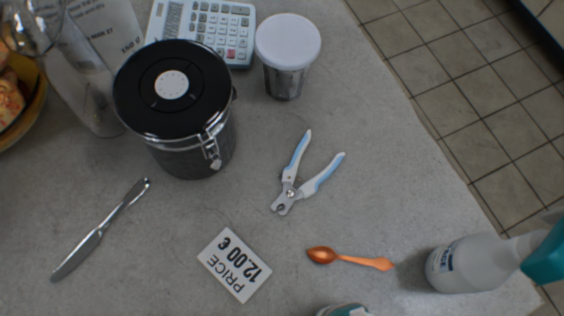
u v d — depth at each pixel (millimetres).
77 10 485
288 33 496
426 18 1696
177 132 386
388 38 1642
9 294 461
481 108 1532
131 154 538
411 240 510
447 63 1608
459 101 1539
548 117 1532
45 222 496
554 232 297
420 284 489
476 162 1440
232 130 491
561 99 1569
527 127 1509
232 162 540
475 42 1659
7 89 506
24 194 509
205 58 421
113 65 583
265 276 479
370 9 1699
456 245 429
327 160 548
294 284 482
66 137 543
